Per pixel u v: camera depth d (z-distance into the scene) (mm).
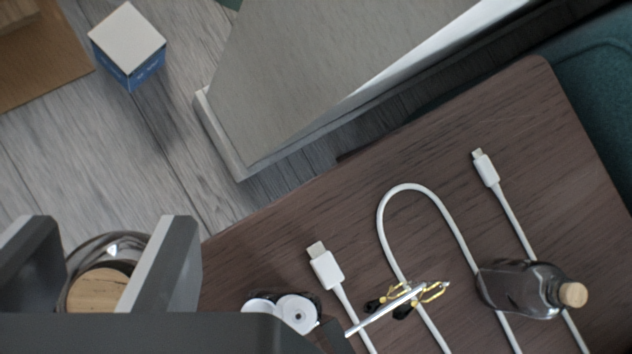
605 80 538
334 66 459
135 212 984
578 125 544
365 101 922
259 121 737
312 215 478
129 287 131
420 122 507
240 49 653
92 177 973
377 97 1016
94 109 982
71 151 969
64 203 960
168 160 1004
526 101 533
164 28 1020
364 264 485
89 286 147
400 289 491
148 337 99
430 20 320
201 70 1029
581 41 562
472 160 516
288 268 470
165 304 128
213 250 458
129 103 996
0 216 936
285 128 655
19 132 953
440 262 501
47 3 974
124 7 890
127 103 996
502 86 529
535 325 517
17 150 950
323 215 481
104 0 1001
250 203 1030
